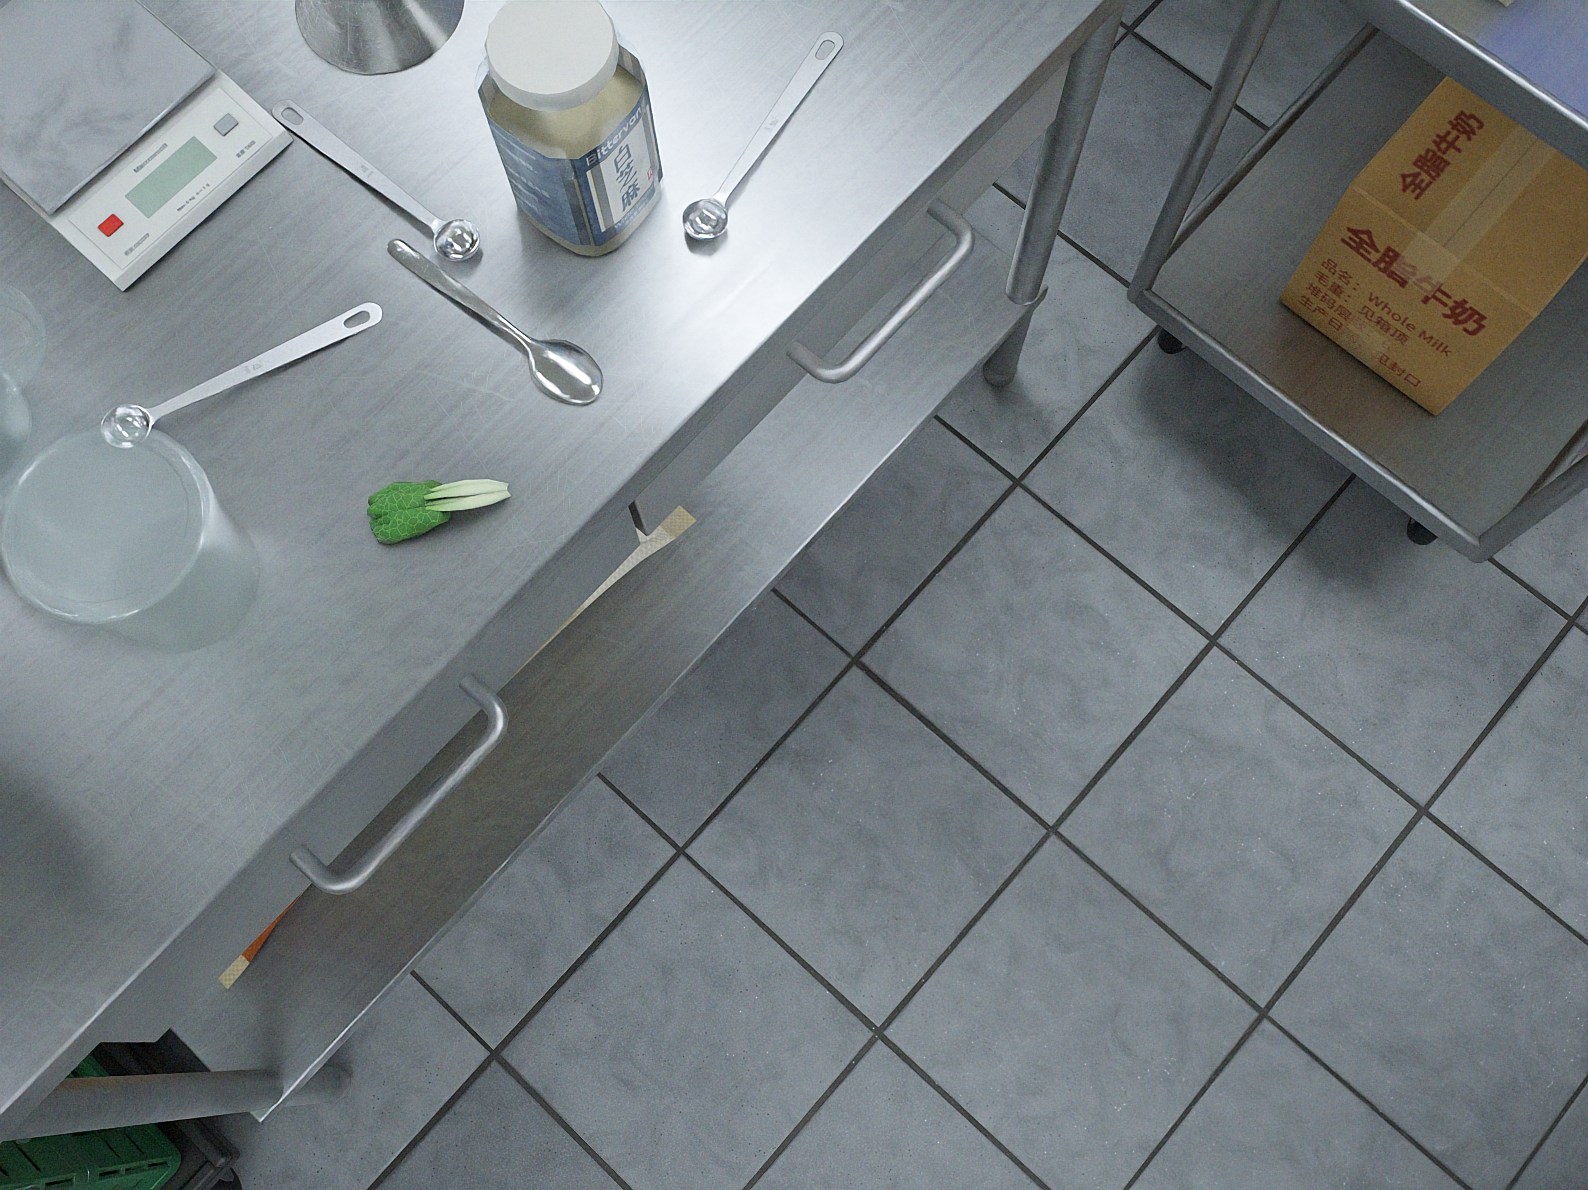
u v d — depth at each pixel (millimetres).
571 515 964
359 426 984
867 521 1870
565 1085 1683
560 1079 1685
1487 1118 1658
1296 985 1702
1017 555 1854
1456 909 1723
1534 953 1708
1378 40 1825
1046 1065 1682
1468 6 1157
